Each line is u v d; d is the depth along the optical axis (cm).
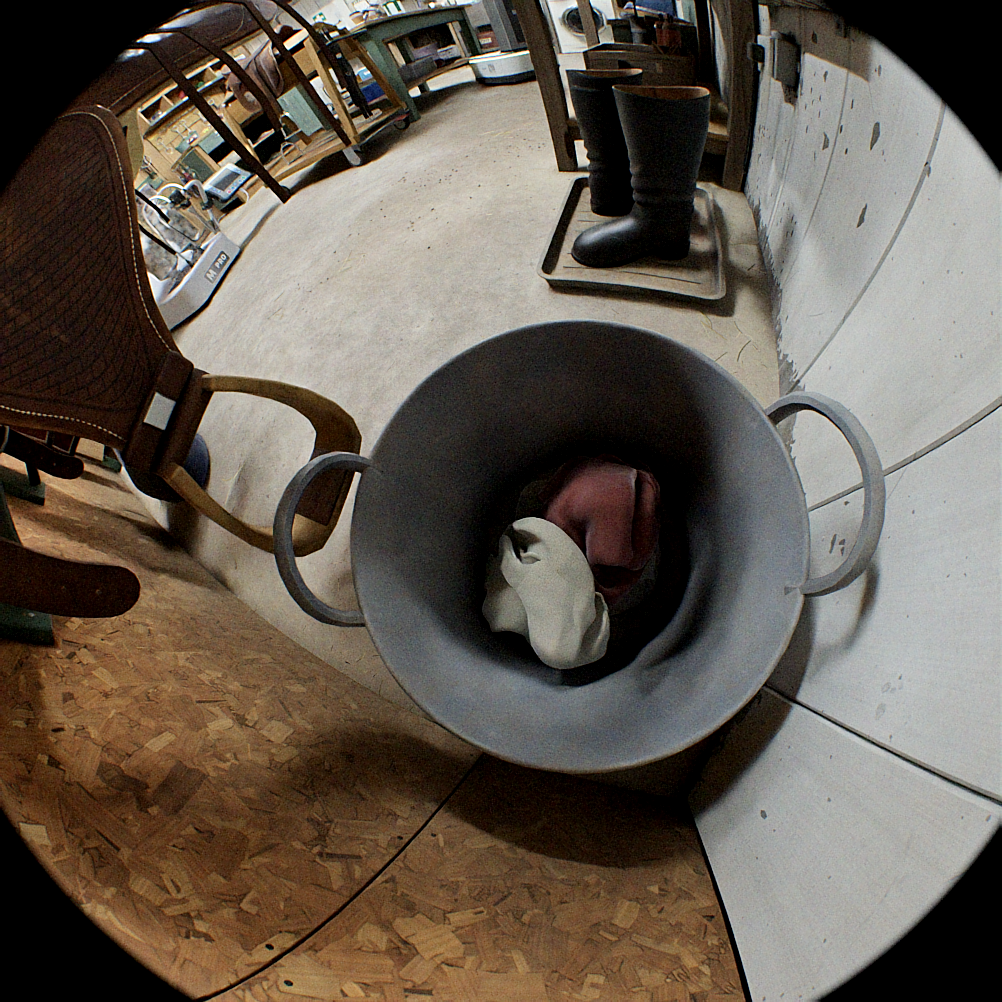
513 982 6.7
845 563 14.0
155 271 83.9
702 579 34.4
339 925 8.8
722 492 29.8
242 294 100.5
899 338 14.6
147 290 11.4
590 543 32.5
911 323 12.6
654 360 26.5
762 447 21.9
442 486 37.2
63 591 9.7
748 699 16.6
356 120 101.5
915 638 10.6
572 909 14.5
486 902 14.6
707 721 17.4
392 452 29.4
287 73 53.8
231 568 63.8
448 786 30.1
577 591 31.0
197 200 156.3
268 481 66.1
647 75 37.9
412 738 38.2
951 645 7.2
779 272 41.1
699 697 20.6
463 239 70.5
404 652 25.1
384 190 92.9
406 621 28.1
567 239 62.0
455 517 40.9
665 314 52.6
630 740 20.0
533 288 60.7
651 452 39.0
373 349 67.0
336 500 29.8
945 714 5.6
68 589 10.1
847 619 18.9
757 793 19.9
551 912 14.1
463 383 30.6
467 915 12.9
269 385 20.1
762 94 24.5
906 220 8.9
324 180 121.3
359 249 82.0
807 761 16.1
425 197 82.6
